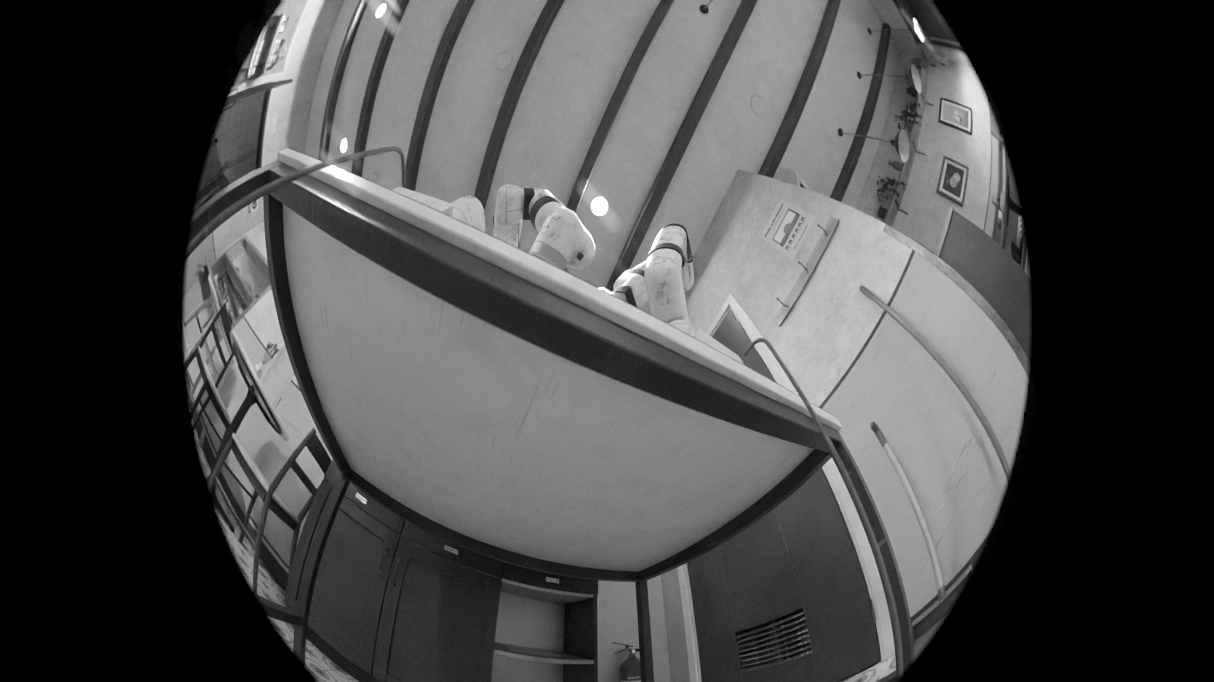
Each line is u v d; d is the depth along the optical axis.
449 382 0.287
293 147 1.210
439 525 0.561
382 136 1.769
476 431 0.330
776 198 1.541
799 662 0.322
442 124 1.850
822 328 0.993
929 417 0.358
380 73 1.386
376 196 0.179
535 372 0.278
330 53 0.937
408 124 1.778
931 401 0.366
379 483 0.486
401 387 0.294
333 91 1.209
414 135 1.751
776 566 0.732
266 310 0.829
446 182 2.124
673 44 1.619
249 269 1.448
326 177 0.155
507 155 2.069
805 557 0.633
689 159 2.125
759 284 1.538
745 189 1.950
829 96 1.622
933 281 0.424
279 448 0.532
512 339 0.258
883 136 1.620
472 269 0.197
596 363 0.231
